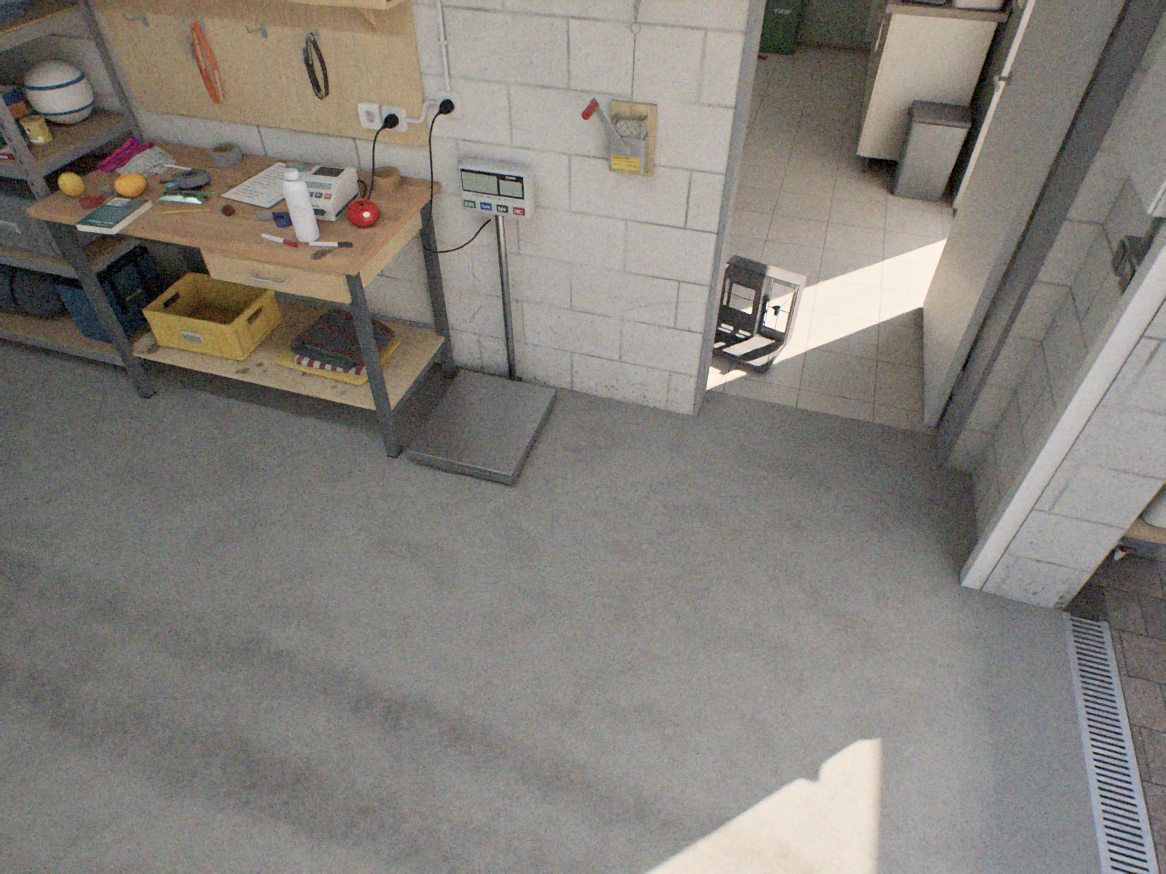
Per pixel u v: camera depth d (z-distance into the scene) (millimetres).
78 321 3127
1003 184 2552
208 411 3069
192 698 2173
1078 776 1993
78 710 2149
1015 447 2386
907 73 4164
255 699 2170
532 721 2117
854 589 2424
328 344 2851
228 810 1950
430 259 2809
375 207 2399
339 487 2762
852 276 3758
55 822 1930
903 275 3761
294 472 2819
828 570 2479
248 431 2982
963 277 2840
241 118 2723
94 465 2853
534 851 1874
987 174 2819
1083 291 2115
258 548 2563
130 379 3222
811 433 2947
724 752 2049
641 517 2648
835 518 2637
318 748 2066
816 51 6236
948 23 3951
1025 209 2313
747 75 2109
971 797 1958
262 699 2170
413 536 2595
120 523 2647
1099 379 1819
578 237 2639
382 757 2047
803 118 5213
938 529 2598
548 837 1898
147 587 2452
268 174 2693
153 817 1938
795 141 4936
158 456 2885
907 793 1967
